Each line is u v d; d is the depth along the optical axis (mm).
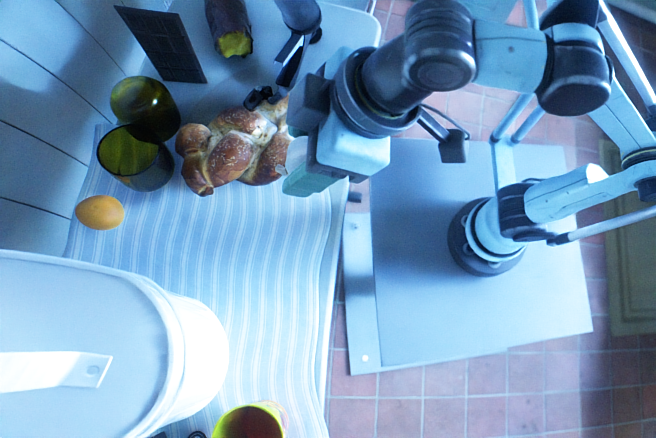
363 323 1340
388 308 735
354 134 297
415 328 749
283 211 589
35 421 257
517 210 660
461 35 256
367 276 1391
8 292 268
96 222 419
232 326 509
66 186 523
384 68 266
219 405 470
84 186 448
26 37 437
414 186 827
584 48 297
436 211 835
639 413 1776
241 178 547
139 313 308
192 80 549
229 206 549
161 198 498
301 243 591
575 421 1623
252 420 484
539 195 631
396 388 1340
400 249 778
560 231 967
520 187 670
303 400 529
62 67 485
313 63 674
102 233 447
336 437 1197
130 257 458
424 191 835
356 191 1465
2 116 427
